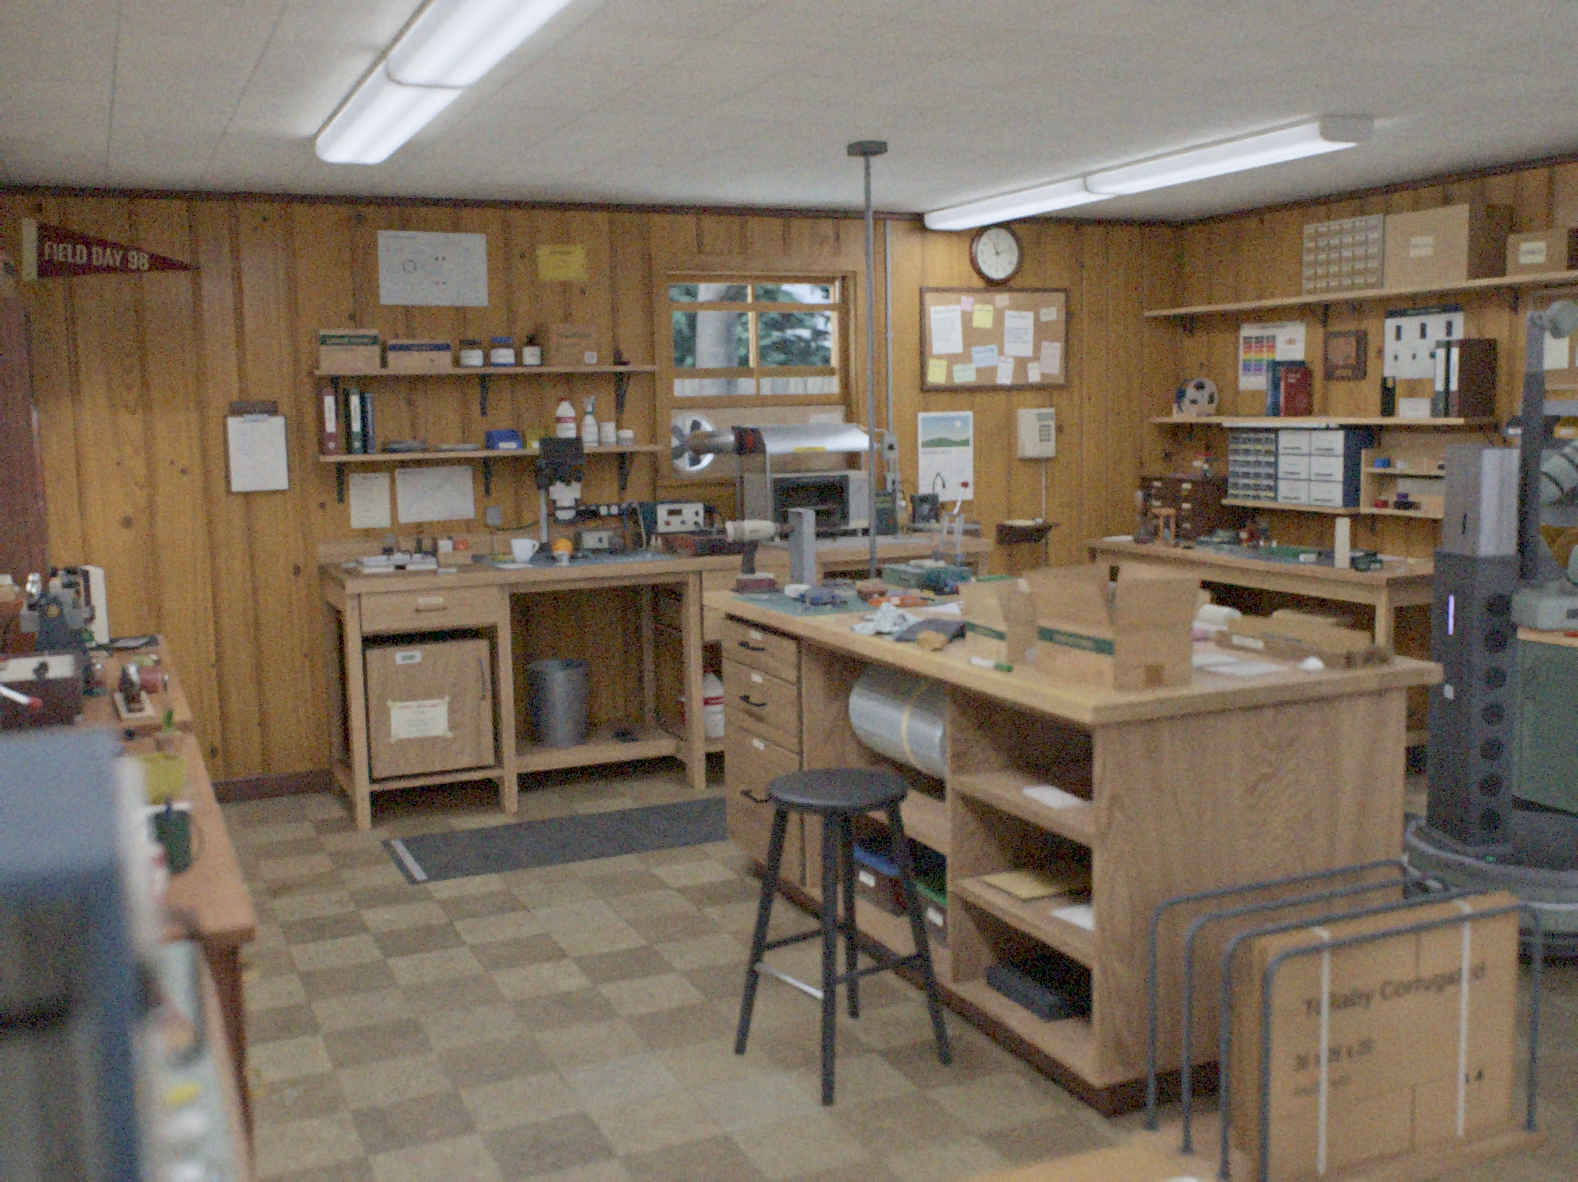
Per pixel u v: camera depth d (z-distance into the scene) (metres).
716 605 4.832
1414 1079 3.005
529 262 6.314
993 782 3.580
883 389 7.008
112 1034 0.891
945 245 7.059
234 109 4.233
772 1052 3.631
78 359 5.691
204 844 2.731
